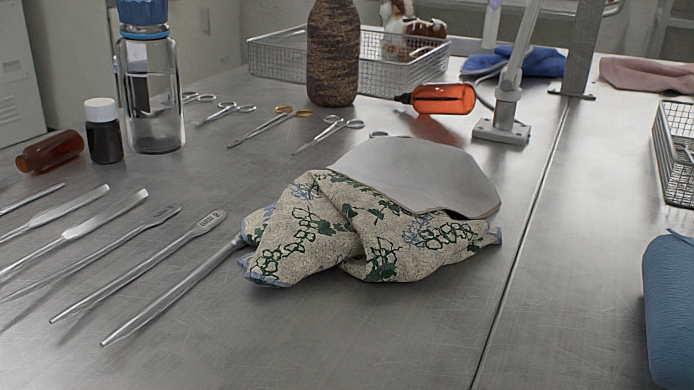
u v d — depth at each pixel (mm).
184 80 3113
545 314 427
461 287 454
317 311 419
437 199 569
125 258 471
